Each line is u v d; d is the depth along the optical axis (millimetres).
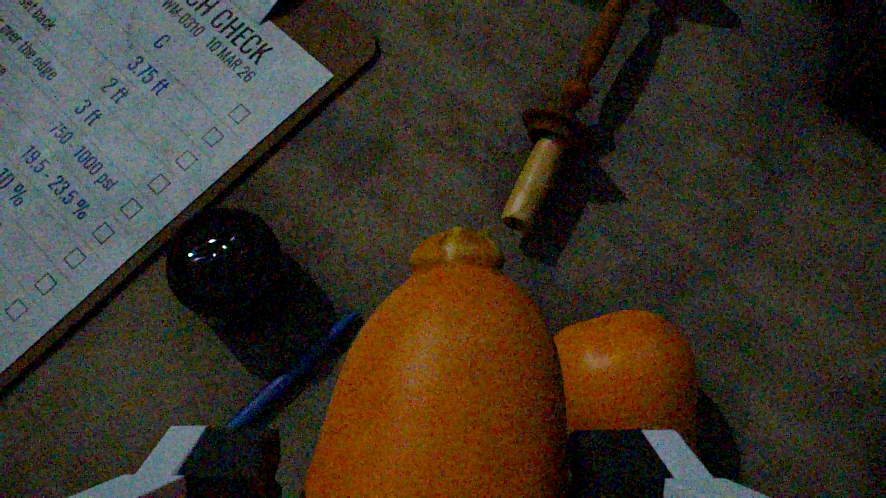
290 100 424
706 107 413
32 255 402
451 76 428
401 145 416
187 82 432
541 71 426
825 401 360
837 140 403
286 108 423
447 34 437
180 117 424
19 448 374
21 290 396
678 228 392
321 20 441
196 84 431
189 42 440
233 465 94
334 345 382
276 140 417
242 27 442
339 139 419
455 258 110
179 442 100
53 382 384
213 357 383
